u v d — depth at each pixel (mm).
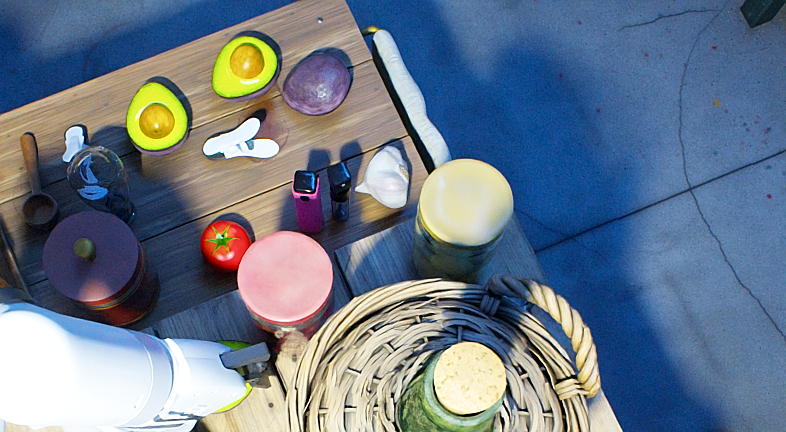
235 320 791
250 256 666
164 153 882
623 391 1659
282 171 906
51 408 465
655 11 1809
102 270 785
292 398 547
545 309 526
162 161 908
